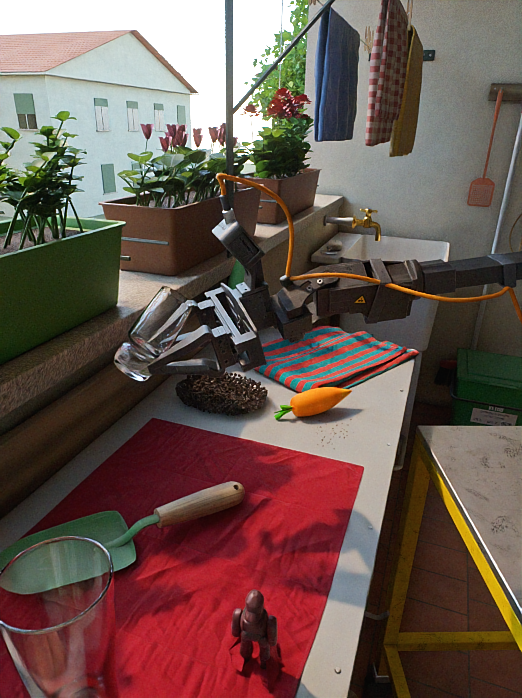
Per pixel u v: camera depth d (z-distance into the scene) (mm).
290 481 672
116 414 795
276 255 1547
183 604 496
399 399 884
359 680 1271
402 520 1012
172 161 985
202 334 493
